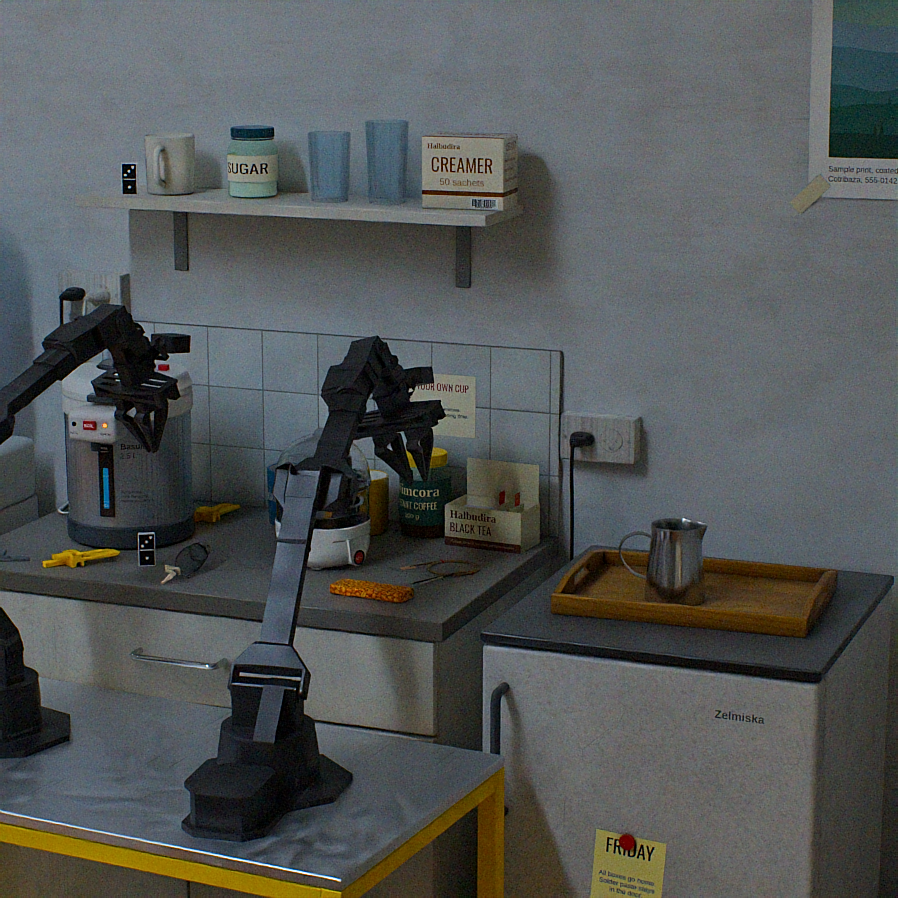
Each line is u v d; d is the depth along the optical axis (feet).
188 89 12.455
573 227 11.801
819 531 11.645
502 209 11.505
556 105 11.701
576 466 12.064
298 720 9.925
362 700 10.949
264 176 11.993
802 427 11.567
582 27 11.567
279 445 12.649
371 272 12.274
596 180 11.704
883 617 11.220
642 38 11.464
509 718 10.528
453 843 11.202
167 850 9.394
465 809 10.065
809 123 11.227
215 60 12.360
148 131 12.598
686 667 10.178
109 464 11.780
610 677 10.299
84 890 11.781
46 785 10.033
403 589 11.036
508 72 11.760
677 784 10.284
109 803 9.828
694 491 11.850
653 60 11.466
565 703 10.407
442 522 12.097
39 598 11.517
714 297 11.599
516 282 11.978
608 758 10.384
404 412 11.263
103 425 11.542
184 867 9.379
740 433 11.694
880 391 11.382
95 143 12.735
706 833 10.280
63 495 13.285
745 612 10.440
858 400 11.432
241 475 12.776
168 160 12.124
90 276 12.791
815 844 10.141
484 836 10.412
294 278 12.450
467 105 11.879
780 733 10.052
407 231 12.148
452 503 12.023
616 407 11.914
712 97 11.393
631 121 11.572
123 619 11.357
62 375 10.595
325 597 11.078
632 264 11.724
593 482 12.047
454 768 10.229
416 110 11.990
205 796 9.441
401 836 9.499
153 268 12.760
